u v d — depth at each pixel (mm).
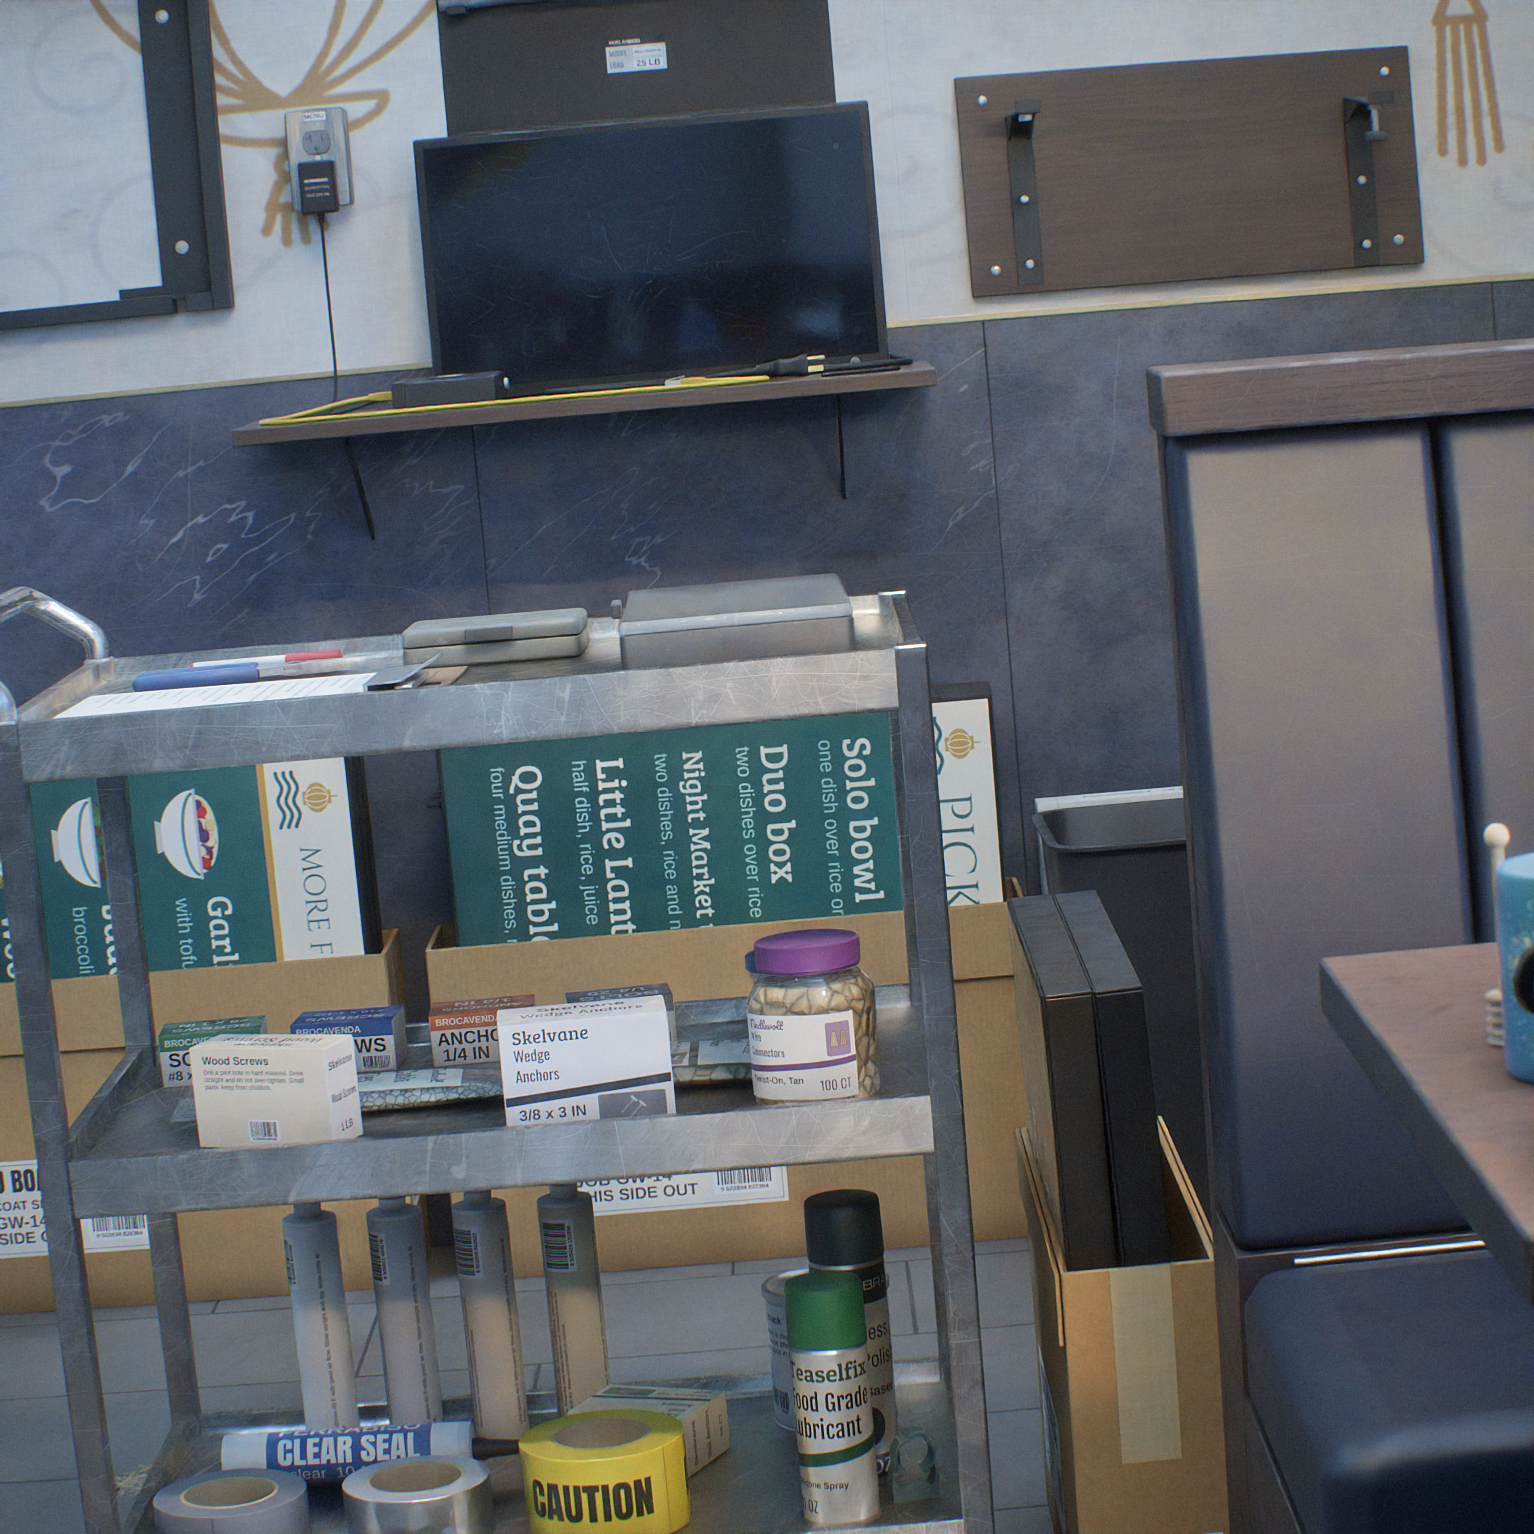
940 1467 3223
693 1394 3315
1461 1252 2655
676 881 4495
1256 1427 2622
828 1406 3079
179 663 3389
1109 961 3154
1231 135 4551
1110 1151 3059
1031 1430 3815
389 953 4542
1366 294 4582
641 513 4616
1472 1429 2265
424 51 4557
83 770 2955
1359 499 2682
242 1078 3066
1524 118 4567
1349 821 2678
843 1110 2990
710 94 4560
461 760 4473
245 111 4565
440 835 4667
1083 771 4657
